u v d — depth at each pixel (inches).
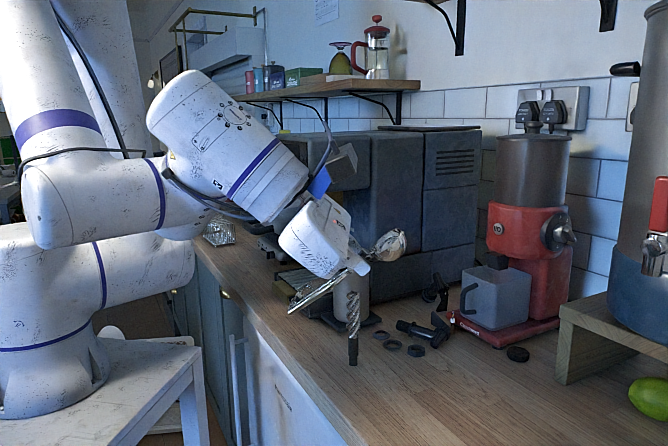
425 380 28.25
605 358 28.88
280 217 51.54
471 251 43.01
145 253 32.04
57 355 28.90
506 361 30.27
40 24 23.99
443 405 25.82
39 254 27.32
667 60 20.03
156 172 22.99
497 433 23.51
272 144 21.74
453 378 28.42
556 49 37.26
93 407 29.03
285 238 20.25
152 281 32.78
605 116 34.10
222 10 120.10
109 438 26.21
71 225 20.29
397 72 56.46
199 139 20.78
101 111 31.04
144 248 32.01
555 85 37.42
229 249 56.51
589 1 34.41
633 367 29.36
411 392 27.06
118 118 31.51
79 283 29.17
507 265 33.03
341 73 57.94
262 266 49.98
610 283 24.59
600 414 24.86
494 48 42.82
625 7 32.22
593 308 26.23
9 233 28.28
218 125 20.79
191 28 151.72
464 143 39.91
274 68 77.55
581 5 34.99
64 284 28.57
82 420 27.80
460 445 22.70
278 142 22.21
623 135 33.11
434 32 49.76
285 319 36.95
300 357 31.14
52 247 20.69
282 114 90.87
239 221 71.37
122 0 32.54
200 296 72.14
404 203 38.12
